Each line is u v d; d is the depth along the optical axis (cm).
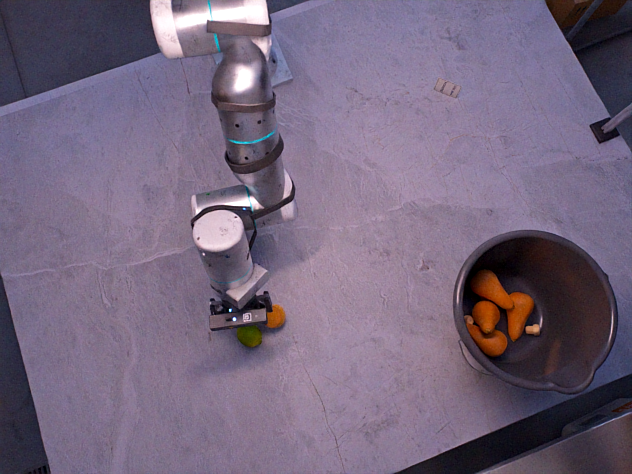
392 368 133.4
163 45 82.4
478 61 153.7
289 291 138.4
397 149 147.5
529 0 158.2
